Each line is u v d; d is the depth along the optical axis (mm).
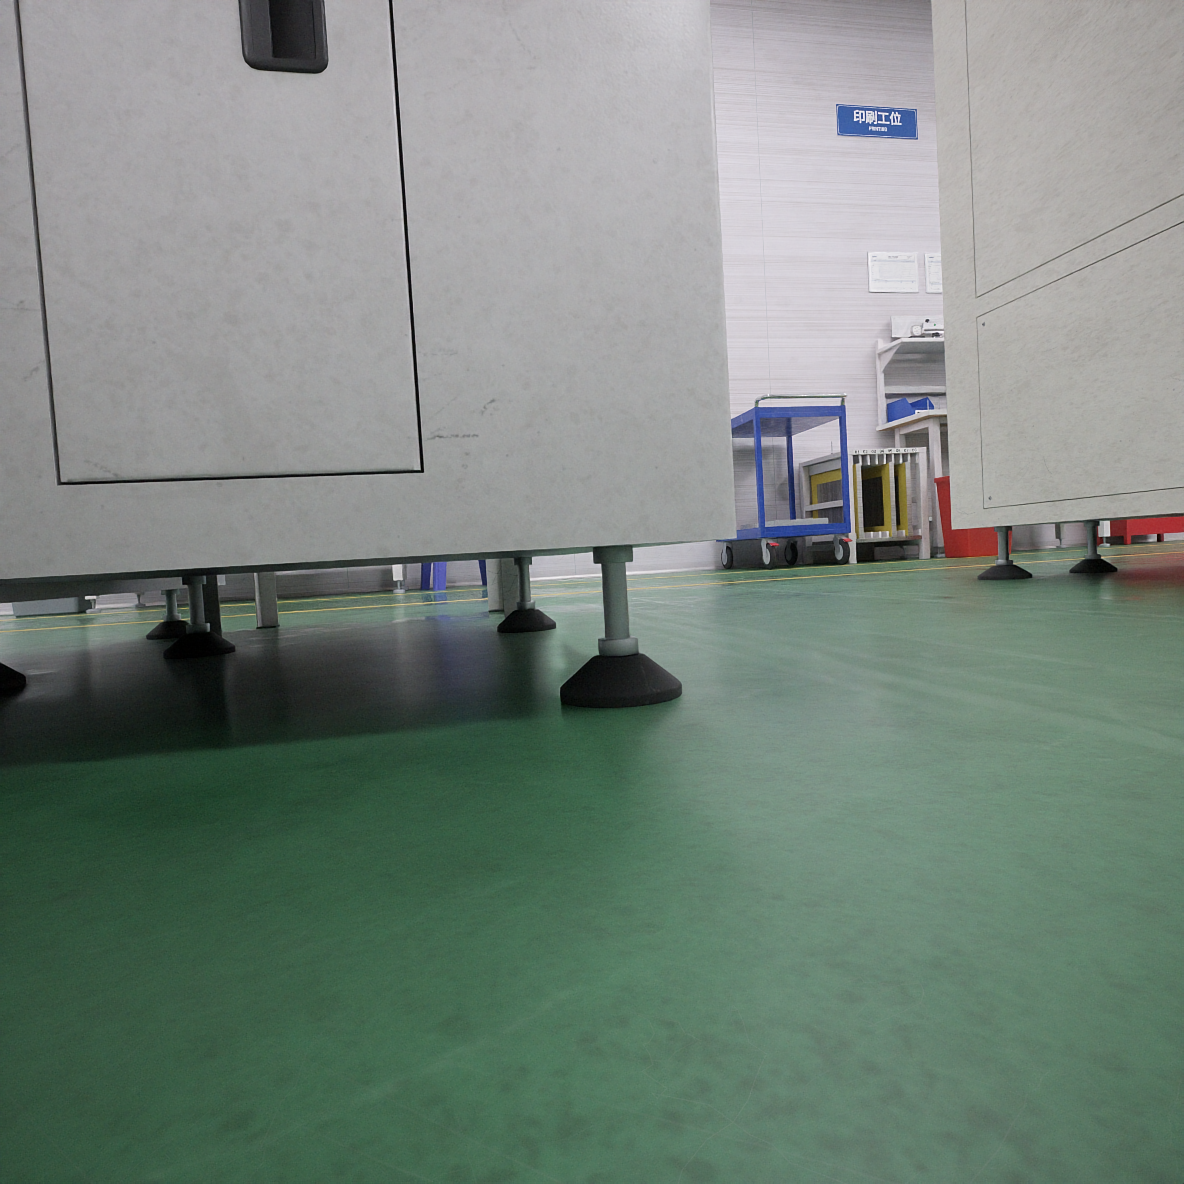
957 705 466
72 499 426
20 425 420
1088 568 1779
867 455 3799
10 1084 160
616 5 478
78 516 427
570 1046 161
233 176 437
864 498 4042
